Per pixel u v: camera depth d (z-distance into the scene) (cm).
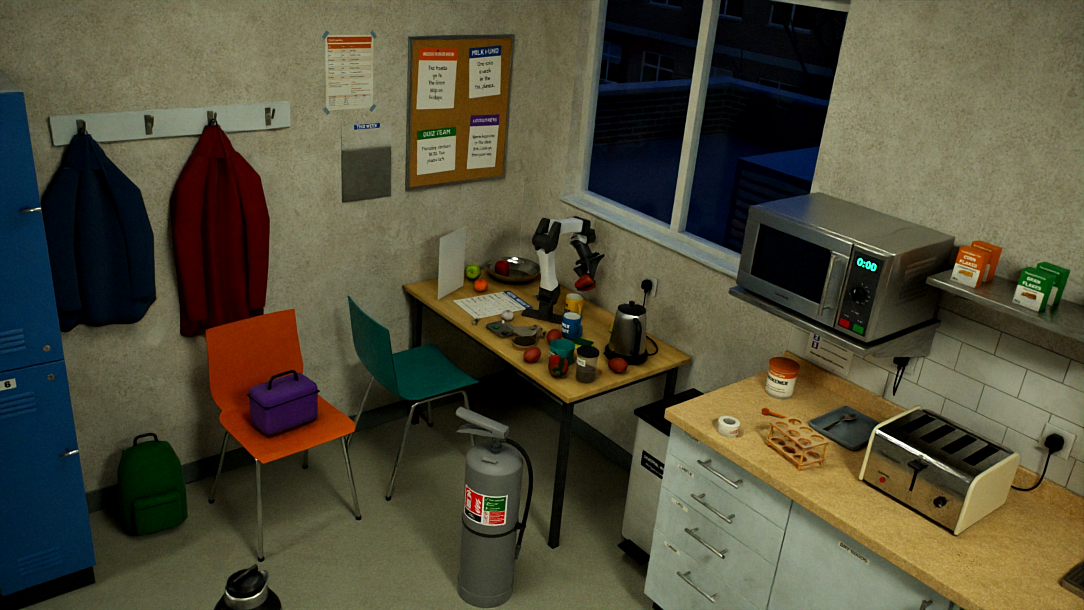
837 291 258.9
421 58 374.5
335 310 395.9
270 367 364.2
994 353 267.0
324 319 394.1
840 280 257.4
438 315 399.1
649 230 377.7
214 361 346.3
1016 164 251.7
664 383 384.6
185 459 377.1
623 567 354.3
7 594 301.5
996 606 218.0
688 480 296.1
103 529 350.6
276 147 350.9
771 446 277.4
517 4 395.7
